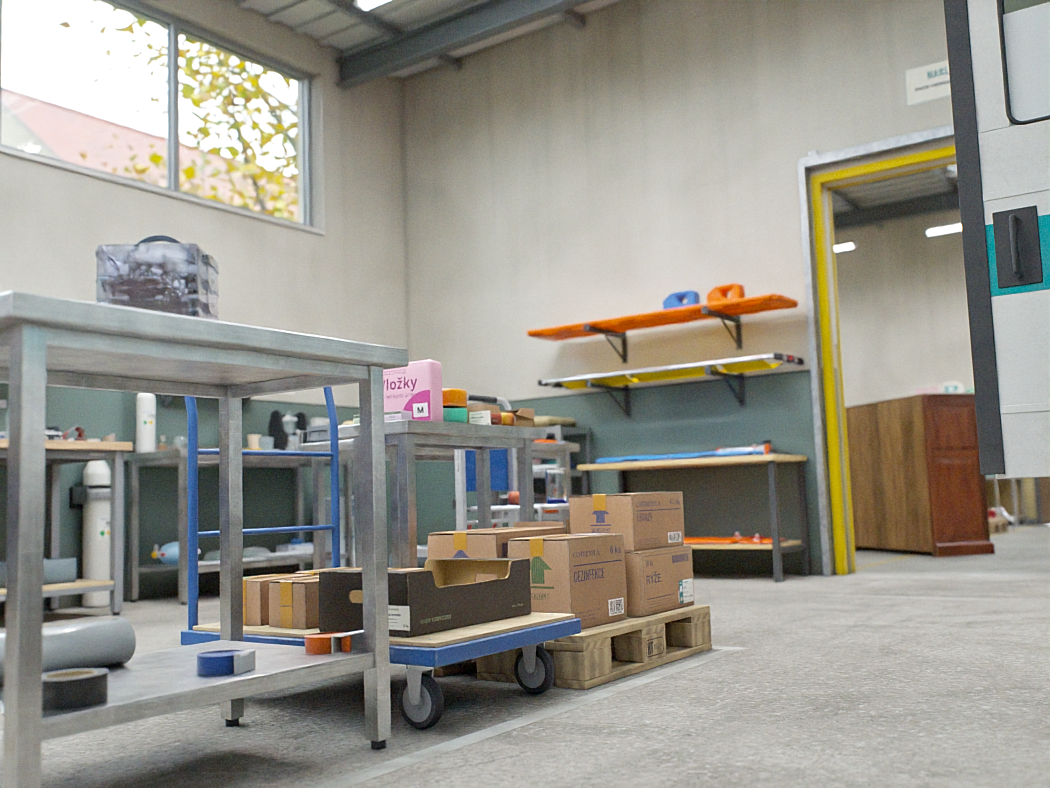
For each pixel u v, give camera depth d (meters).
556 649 2.804
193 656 2.199
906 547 7.666
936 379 12.874
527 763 2.003
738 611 4.424
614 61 7.203
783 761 1.953
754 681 2.784
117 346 1.737
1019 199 2.740
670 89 6.927
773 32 6.517
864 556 7.664
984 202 2.791
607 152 7.190
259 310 6.954
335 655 2.142
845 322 13.591
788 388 6.314
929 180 11.704
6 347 1.646
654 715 2.399
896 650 3.226
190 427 2.821
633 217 7.034
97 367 2.116
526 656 2.713
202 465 6.368
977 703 2.408
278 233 7.154
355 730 2.349
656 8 7.030
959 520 7.392
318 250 7.455
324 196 7.552
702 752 2.041
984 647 3.225
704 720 2.328
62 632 1.984
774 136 6.470
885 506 7.927
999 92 2.786
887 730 2.172
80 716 1.626
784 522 6.277
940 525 7.356
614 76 7.195
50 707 1.644
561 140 7.426
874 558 7.413
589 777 1.888
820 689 2.641
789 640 3.520
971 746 2.016
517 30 7.539
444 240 8.020
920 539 7.497
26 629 1.559
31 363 1.602
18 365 1.596
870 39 6.150
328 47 7.722
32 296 1.571
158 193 6.373
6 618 1.570
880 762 1.922
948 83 5.869
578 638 2.766
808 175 6.314
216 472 6.550
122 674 1.988
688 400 6.706
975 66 2.827
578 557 2.898
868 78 6.143
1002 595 4.693
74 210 5.896
